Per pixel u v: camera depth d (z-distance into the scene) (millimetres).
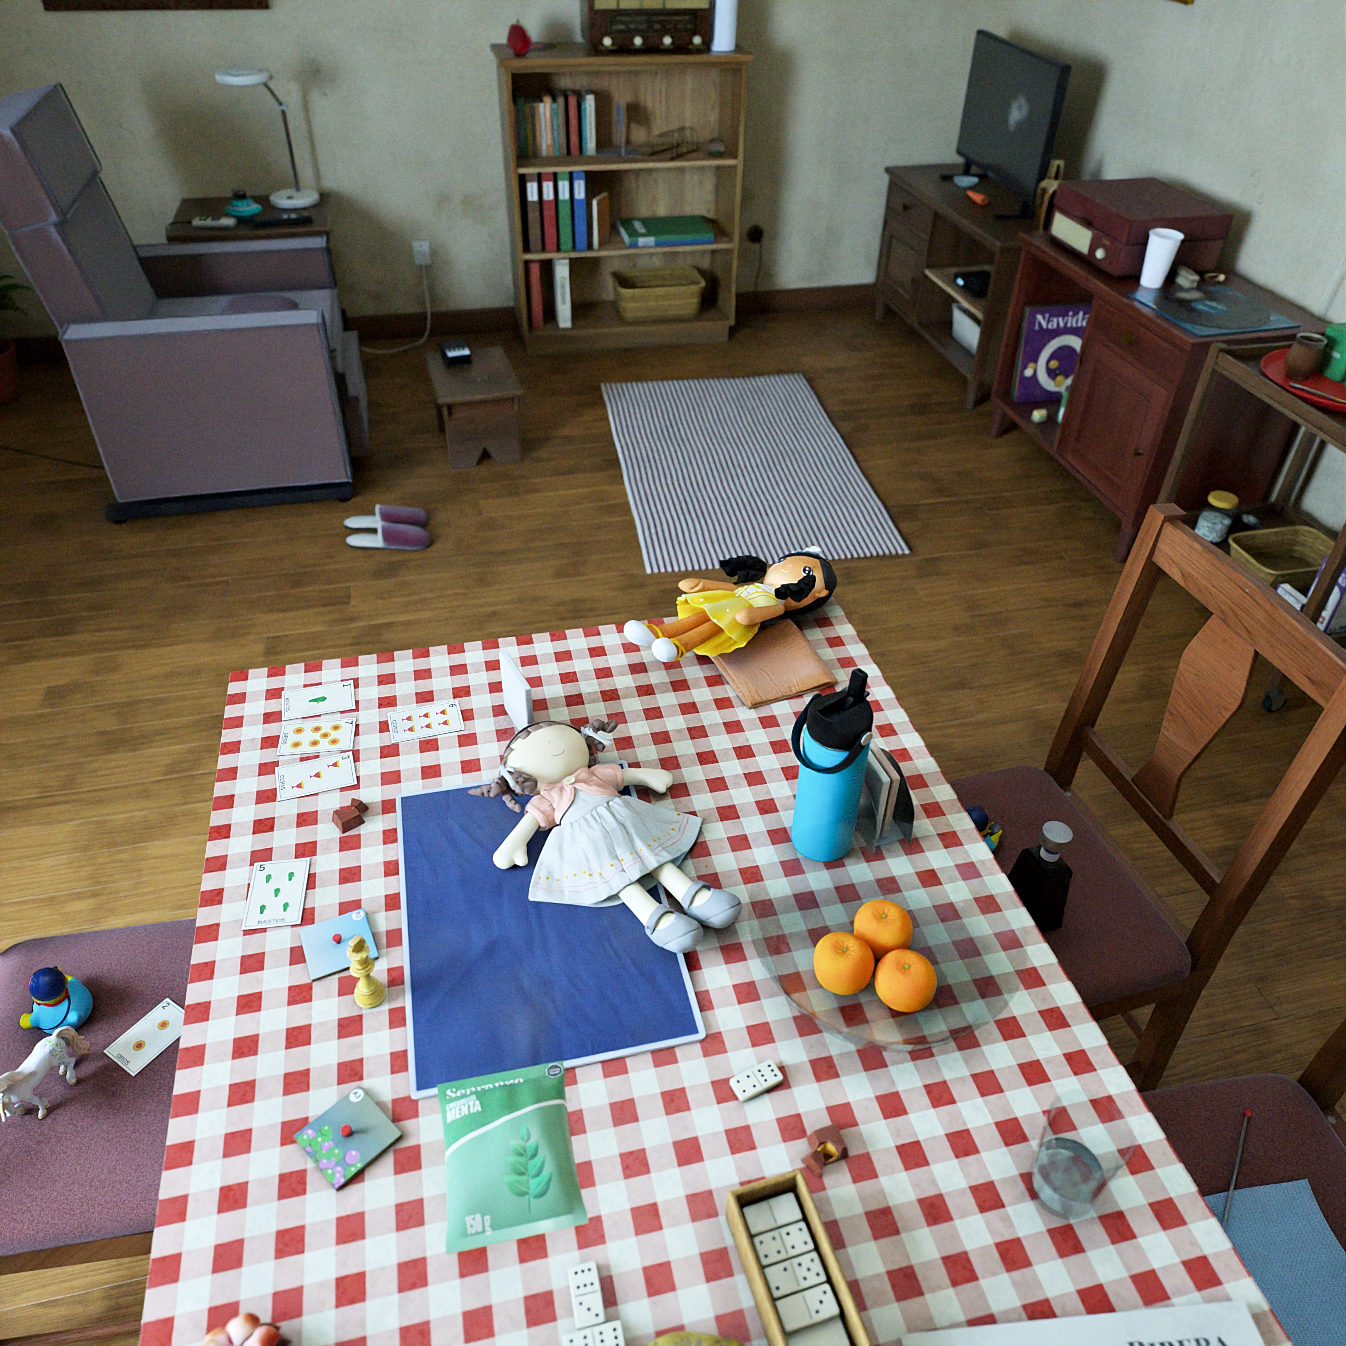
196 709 2574
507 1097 977
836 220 4532
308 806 1300
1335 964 2066
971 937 1169
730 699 1474
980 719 2607
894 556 3175
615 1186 949
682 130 4140
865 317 4689
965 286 3931
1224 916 1466
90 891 2139
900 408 3973
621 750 1390
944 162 4489
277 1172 952
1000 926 1181
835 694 1163
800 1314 845
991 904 1205
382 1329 856
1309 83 2842
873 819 1237
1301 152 2896
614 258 4382
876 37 4125
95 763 2423
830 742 1132
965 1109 1013
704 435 3755
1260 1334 867
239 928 1157
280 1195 936
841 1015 1089
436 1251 903
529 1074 1016
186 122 3761
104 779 2384
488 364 3545
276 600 2932
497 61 3628
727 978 1121
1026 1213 938
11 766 2409
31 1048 1361
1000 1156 978
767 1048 1058
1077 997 1112
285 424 3086
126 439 3006
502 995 1094
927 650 2819
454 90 3896
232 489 3173
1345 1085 1350
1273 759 2518
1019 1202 946
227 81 3292
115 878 2166
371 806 1302
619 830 1214
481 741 1397
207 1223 917
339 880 1212
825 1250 872
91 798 2338
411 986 1100
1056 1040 1072
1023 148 3692
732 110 3960
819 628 1608
